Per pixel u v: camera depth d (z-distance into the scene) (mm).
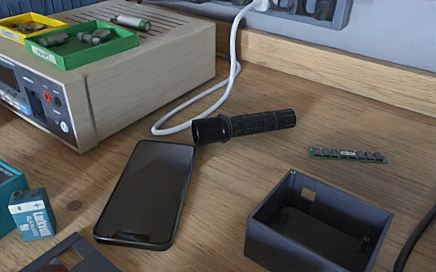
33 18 501
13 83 430
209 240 313
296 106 510
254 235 279
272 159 409
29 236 306
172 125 464
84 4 631
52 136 440
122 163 399
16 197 286
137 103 445
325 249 303
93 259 289
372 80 519
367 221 296
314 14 464
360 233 306
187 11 704
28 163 396
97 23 470
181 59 484
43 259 289
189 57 497
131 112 442
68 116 379
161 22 515
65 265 290
